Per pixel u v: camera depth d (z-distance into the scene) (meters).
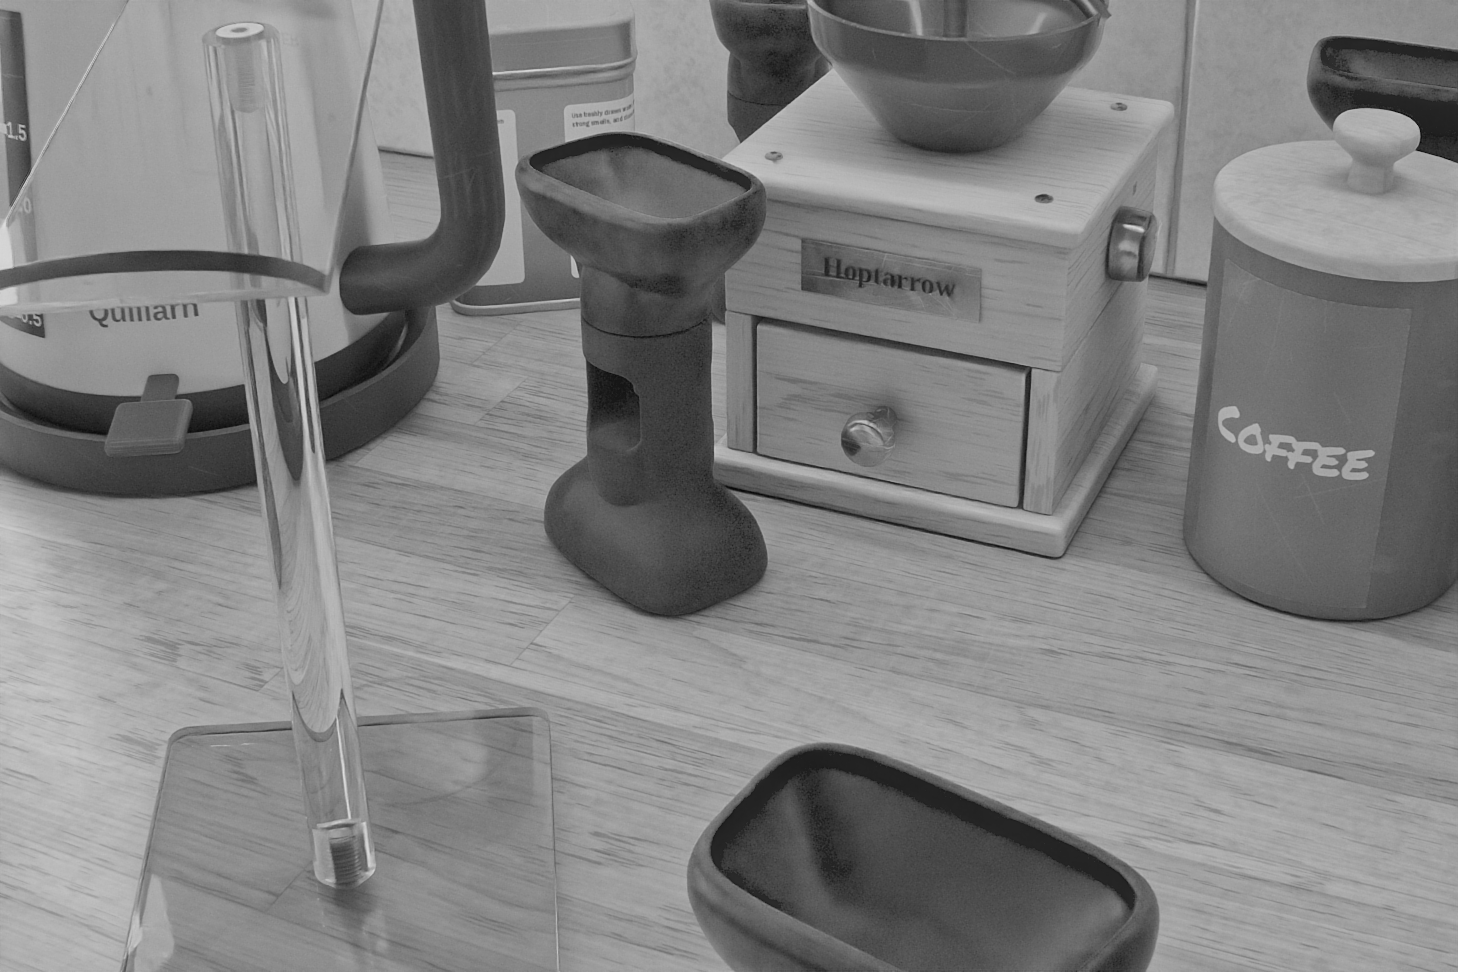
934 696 0.608
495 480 0.720
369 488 0.716
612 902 0.533
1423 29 0.764
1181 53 0.809
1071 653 0.626
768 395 0.694
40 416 0.723
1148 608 0.647
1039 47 0.629
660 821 0.561
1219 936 0.518
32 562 0.676
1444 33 0.761
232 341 0.704
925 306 0.654
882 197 0.641
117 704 0.608
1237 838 0.550
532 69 0.786
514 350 0.806
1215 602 0.649
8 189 0.689
